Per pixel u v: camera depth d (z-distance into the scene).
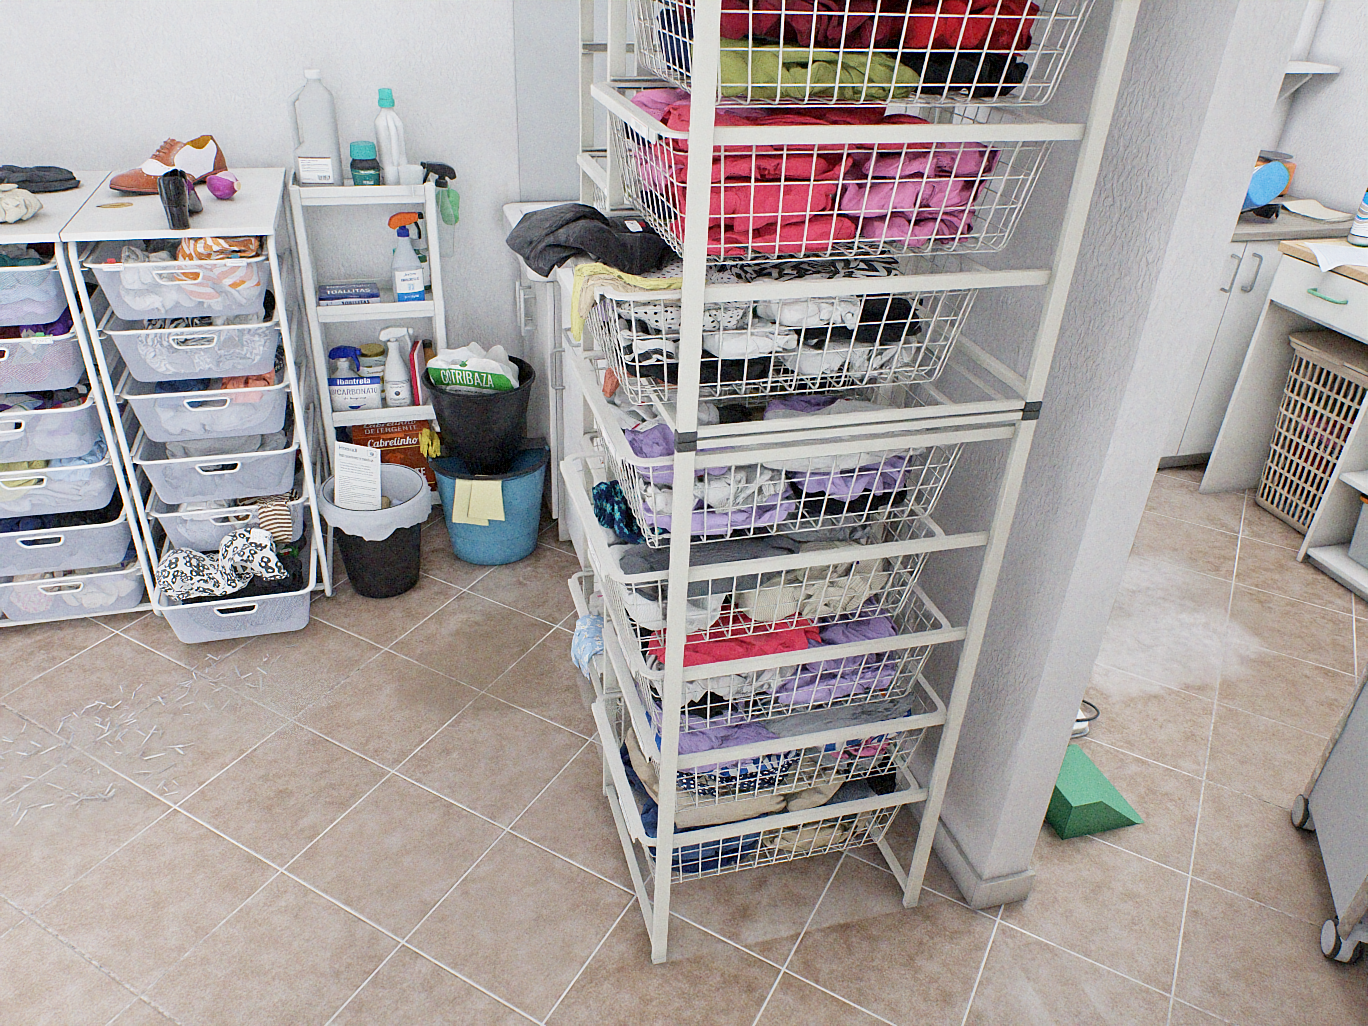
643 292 1.231
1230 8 1.199
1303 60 3.545
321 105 2.602
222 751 2.292
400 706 2.442
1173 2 1.281
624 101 1.318
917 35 1.233
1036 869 2.090
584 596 2.481
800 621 1.675
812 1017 1.789
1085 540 1.572
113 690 2.453
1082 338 1.517
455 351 2.726
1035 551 1.688
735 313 1.302
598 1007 1.790
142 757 2.267
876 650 1.626
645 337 1.273
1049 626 1.673
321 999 1.784
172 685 2.477
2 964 1.819
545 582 2.916
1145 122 1.349
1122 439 1.486
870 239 1.300
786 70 1.176
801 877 2.050
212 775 2.228
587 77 1.879
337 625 2.706
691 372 1.269
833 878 2.051
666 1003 1.802
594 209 1.448
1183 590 3.004
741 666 1.565
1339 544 3.166
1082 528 1.564
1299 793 2.305
